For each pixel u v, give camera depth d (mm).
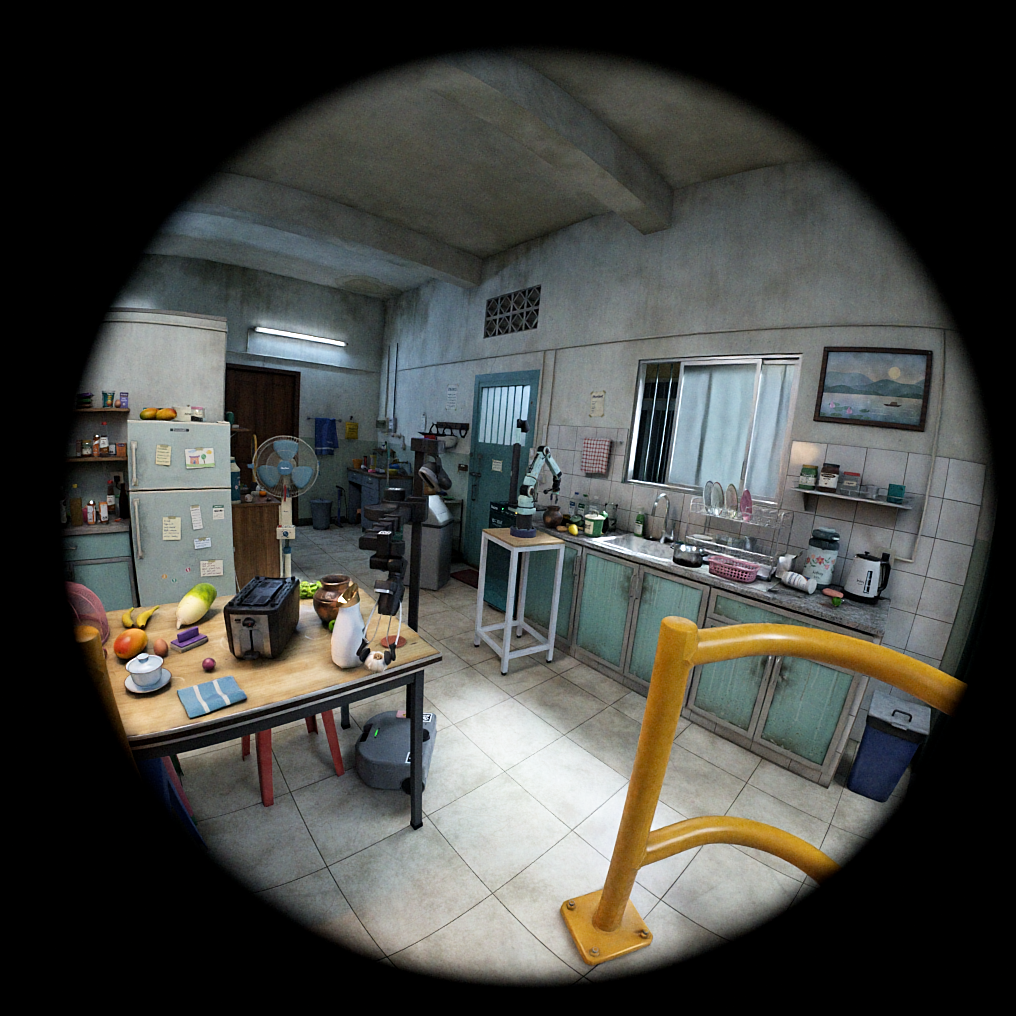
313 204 2952
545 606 2947
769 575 2070
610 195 2364
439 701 2199
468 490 4526
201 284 4185
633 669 2437
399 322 5496
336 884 1136
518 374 3843
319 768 1623
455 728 1998
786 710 1816
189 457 2109
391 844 1327
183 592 2197
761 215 2229
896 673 819
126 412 2259
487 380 4179
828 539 1965
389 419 5705
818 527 2166
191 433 2096
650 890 1227
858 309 1933
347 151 2385
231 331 4540
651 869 1311
